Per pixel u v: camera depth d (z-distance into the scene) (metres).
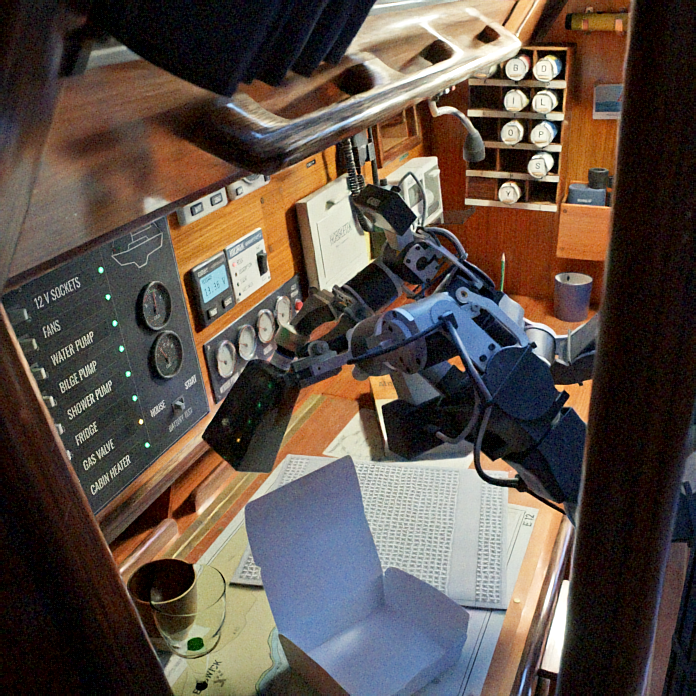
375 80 0.746
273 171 0.553
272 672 0.946
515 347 0.673
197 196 0.612
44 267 0.473
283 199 1.279
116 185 0.491
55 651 0.540
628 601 0.344
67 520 0.490
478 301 0.695
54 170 0.420
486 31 1.173
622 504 0.325
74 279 0.860
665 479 0.319
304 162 1.341
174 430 1.029
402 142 1.743
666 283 0.284
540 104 1.638
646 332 0.294
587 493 0.338
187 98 0.500
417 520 1.189
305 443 1.397
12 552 0.513
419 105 1.849
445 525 1.176
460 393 0.700
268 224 1.239
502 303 1.068
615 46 1.683
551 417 0.665
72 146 0.420
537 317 1.856
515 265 1.957
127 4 0.339
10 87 0.327
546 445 0.655
